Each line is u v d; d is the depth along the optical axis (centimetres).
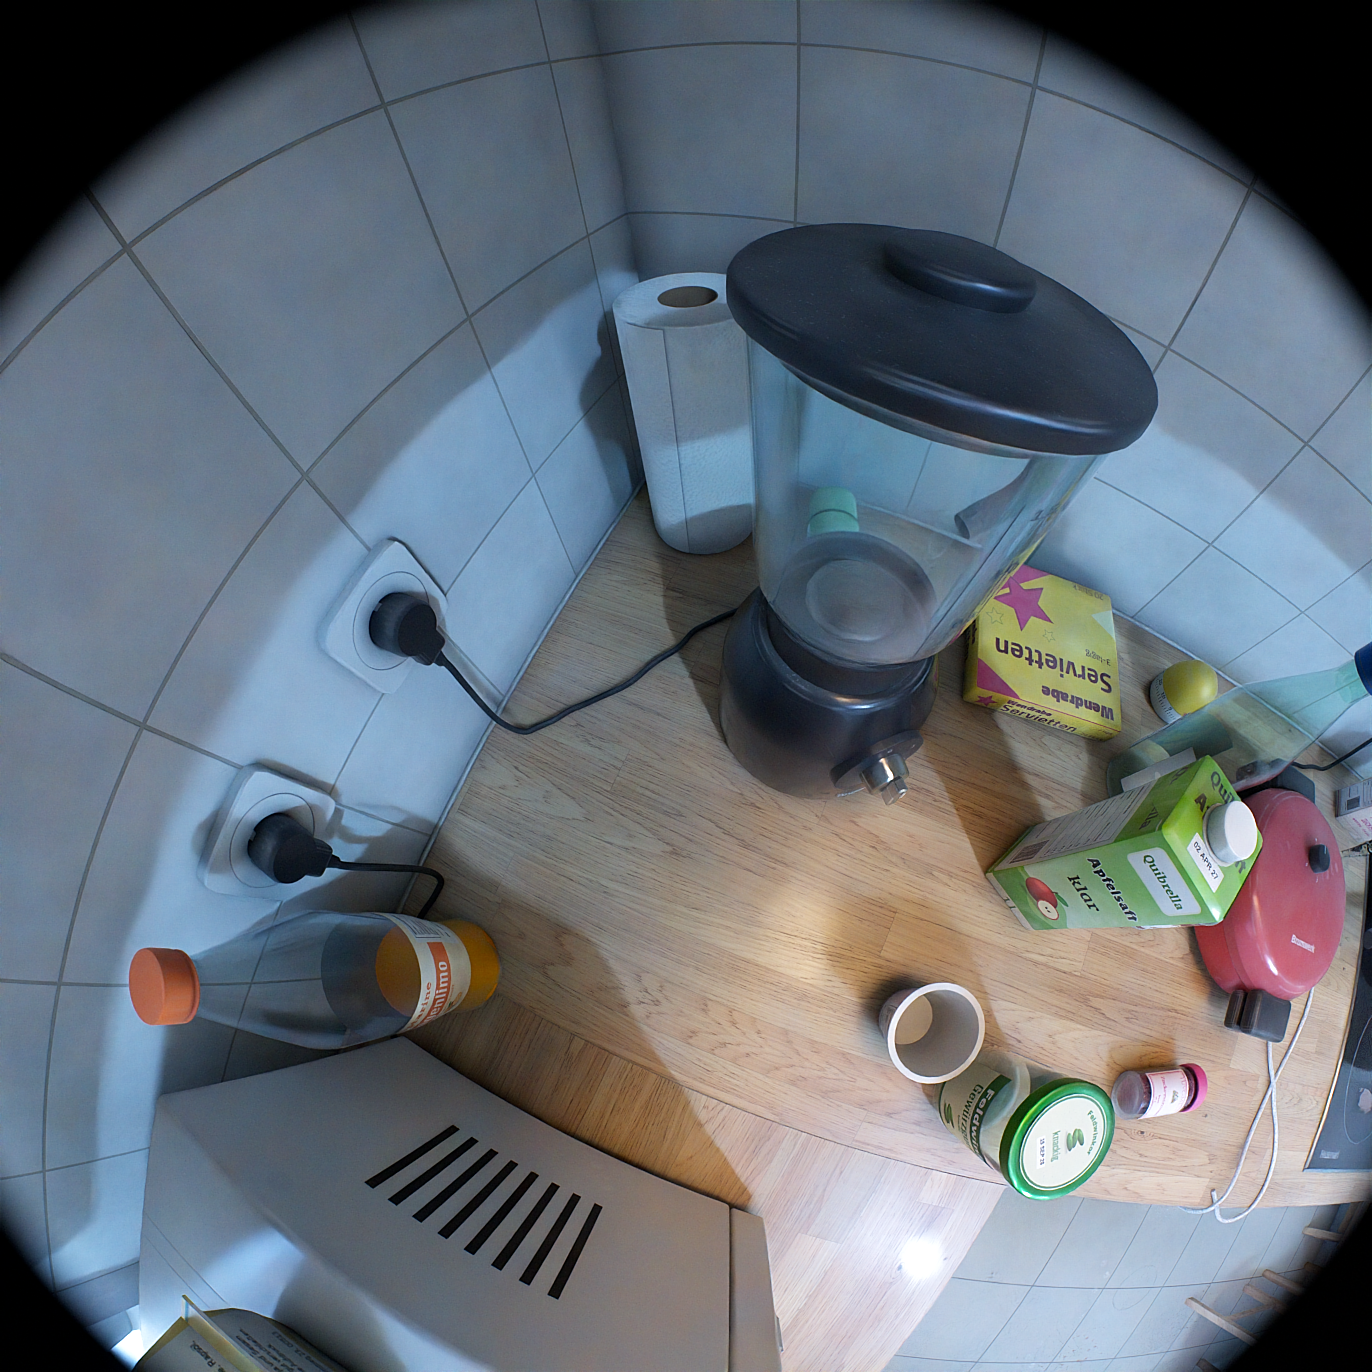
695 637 49.2
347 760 32.0
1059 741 42.9
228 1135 16.0
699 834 43.5
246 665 22.0
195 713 19.8
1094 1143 21.0
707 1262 23.8
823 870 41.7
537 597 47.2
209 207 8.0
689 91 17.6
